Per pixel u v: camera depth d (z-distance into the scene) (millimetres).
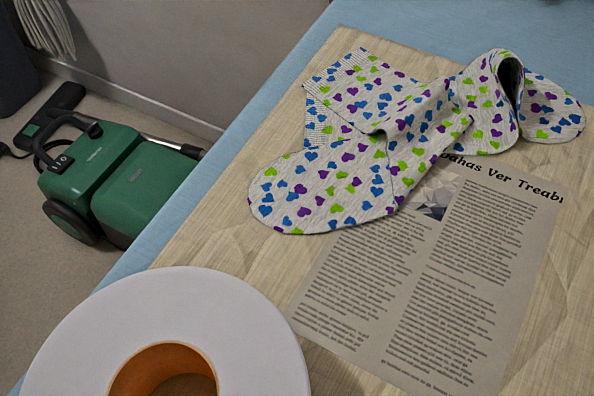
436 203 367
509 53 384
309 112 415
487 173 380
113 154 1256
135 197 1187
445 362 305
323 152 392
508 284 331
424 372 302
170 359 284
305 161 388
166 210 371
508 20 476
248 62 1209
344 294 331
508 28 470
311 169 384
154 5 1225
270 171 384
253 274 341
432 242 350
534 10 483
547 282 332
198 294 278
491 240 349
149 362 276
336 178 379
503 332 314
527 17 478
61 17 1376
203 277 284
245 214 366
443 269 338
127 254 353
